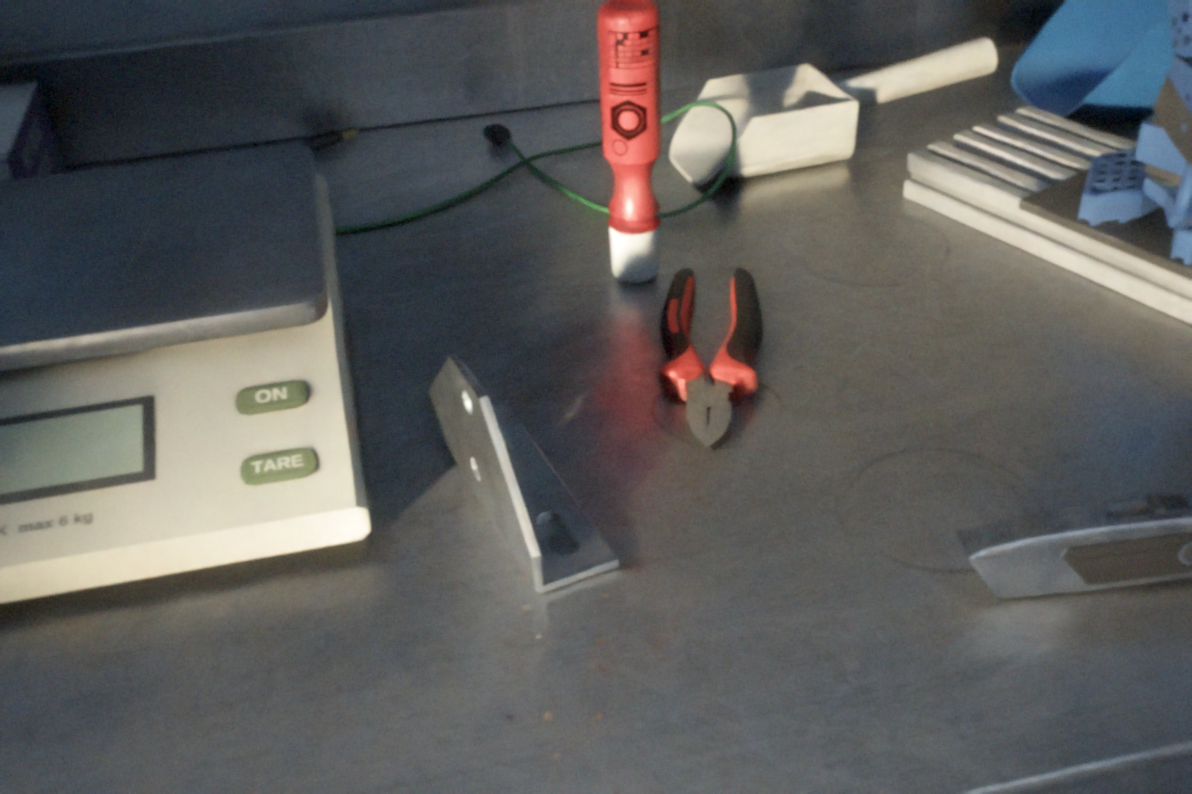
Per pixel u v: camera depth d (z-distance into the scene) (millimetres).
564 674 480
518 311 700
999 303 685
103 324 562
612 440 599
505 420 608
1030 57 940
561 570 520
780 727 455
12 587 511
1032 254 727
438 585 523
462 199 818
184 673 489
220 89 879
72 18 852
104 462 535
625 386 636
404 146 891
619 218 697
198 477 533
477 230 782
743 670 477
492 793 437
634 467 582
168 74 865
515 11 893
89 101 864
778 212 784
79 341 557
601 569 523
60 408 554
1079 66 939
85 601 524
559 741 454
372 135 910
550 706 467
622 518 552
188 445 543
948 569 517
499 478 515
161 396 559
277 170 688
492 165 859
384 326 693
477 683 478
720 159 846
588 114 924
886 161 837
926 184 778
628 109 655
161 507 524
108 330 559
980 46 848
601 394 631
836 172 827
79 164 887
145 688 483
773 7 933
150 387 562
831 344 659
